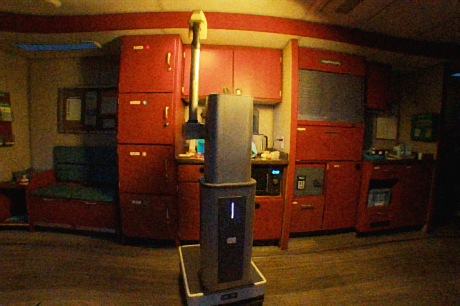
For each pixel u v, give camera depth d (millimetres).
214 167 1045
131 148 1819
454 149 2279
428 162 2022
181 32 1758
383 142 2595
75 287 1265
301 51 1985
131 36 1759
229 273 1088
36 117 2256
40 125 2268
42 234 1881
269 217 1956
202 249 1091
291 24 1708
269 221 1959
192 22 1165
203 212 1060
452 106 2641
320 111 2076
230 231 1067
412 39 1797
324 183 2140
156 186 1861
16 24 1538
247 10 1623
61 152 2265
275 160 1892
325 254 1841
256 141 2176
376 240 2018
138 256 1742
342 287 1372
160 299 1257
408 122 2418
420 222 2097
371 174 1992
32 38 1672
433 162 2027
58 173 2276
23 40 1711
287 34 1732
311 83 2047
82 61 2250
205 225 1053
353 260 1702
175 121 1849
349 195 2140
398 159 2023
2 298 1171
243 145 1077
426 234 2071
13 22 1536
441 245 1854
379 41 1775
